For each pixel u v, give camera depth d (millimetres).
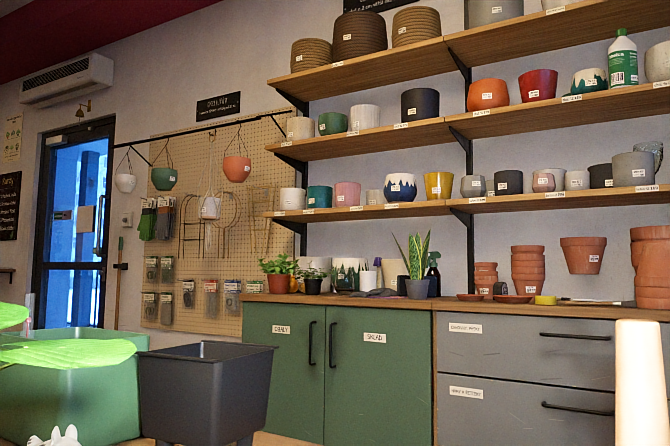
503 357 1576
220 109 2988
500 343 1584
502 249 2056
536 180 1747
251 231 2755
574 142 1949
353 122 2186
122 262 3364
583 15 1724
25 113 4241
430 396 1689
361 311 1856
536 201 1736
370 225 2392
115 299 3367
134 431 611
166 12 3225
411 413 1718
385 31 2240
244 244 2774
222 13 3071
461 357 1645
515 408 1543
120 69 3578
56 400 546
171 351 576
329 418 1886
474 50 2001
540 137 2018
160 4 3129
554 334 1469
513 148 2071
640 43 1861
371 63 2136
